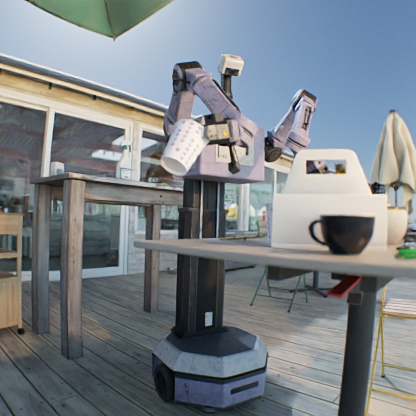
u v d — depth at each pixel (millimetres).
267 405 1252
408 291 3405
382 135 4864
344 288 538
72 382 1364
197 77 940
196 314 1458
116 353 1754
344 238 438
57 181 1822
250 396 1213
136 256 4490
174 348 1291
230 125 702
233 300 3164
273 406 1242
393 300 1255
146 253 2692
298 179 636
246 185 6514
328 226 455
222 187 1563
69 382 1360
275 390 1383
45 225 1995
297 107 1244
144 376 1497
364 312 633
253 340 1399
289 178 642
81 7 1996
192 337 1425
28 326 2033
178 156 619
